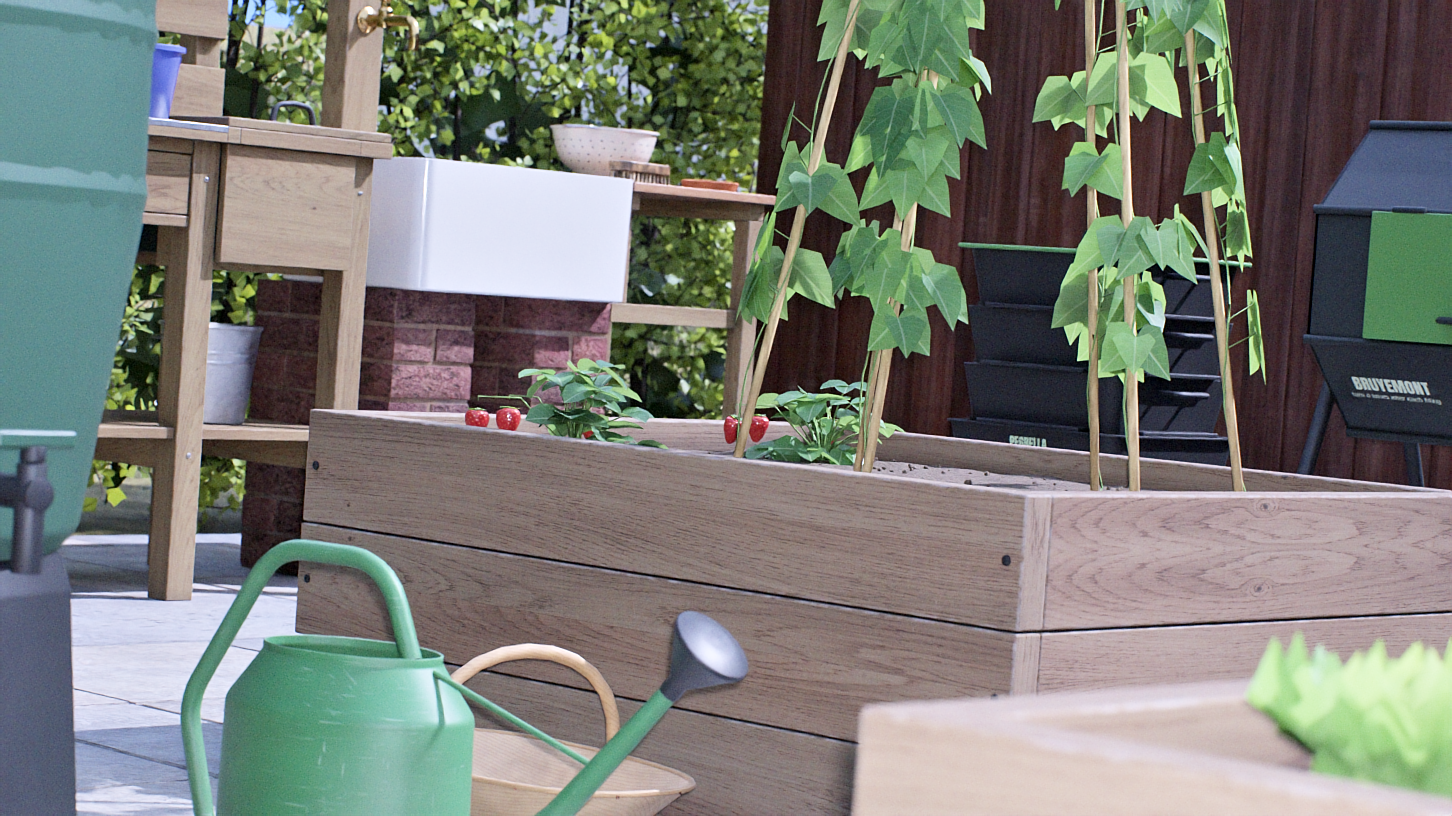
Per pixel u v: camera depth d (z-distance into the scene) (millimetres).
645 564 3816
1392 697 1523
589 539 3881
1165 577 3626
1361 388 5441
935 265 3804
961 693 3482
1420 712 1506
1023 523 3432
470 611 4021
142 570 6469
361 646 3128
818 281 4154
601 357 6788
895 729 1529
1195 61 4063
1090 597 3525
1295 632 3833
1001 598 3450
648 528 3814
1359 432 5521
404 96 7963
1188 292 6016
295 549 3086
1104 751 1448
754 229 7074
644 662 3811
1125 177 3864
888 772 1531
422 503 4089
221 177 5928
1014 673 3436
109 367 2646
